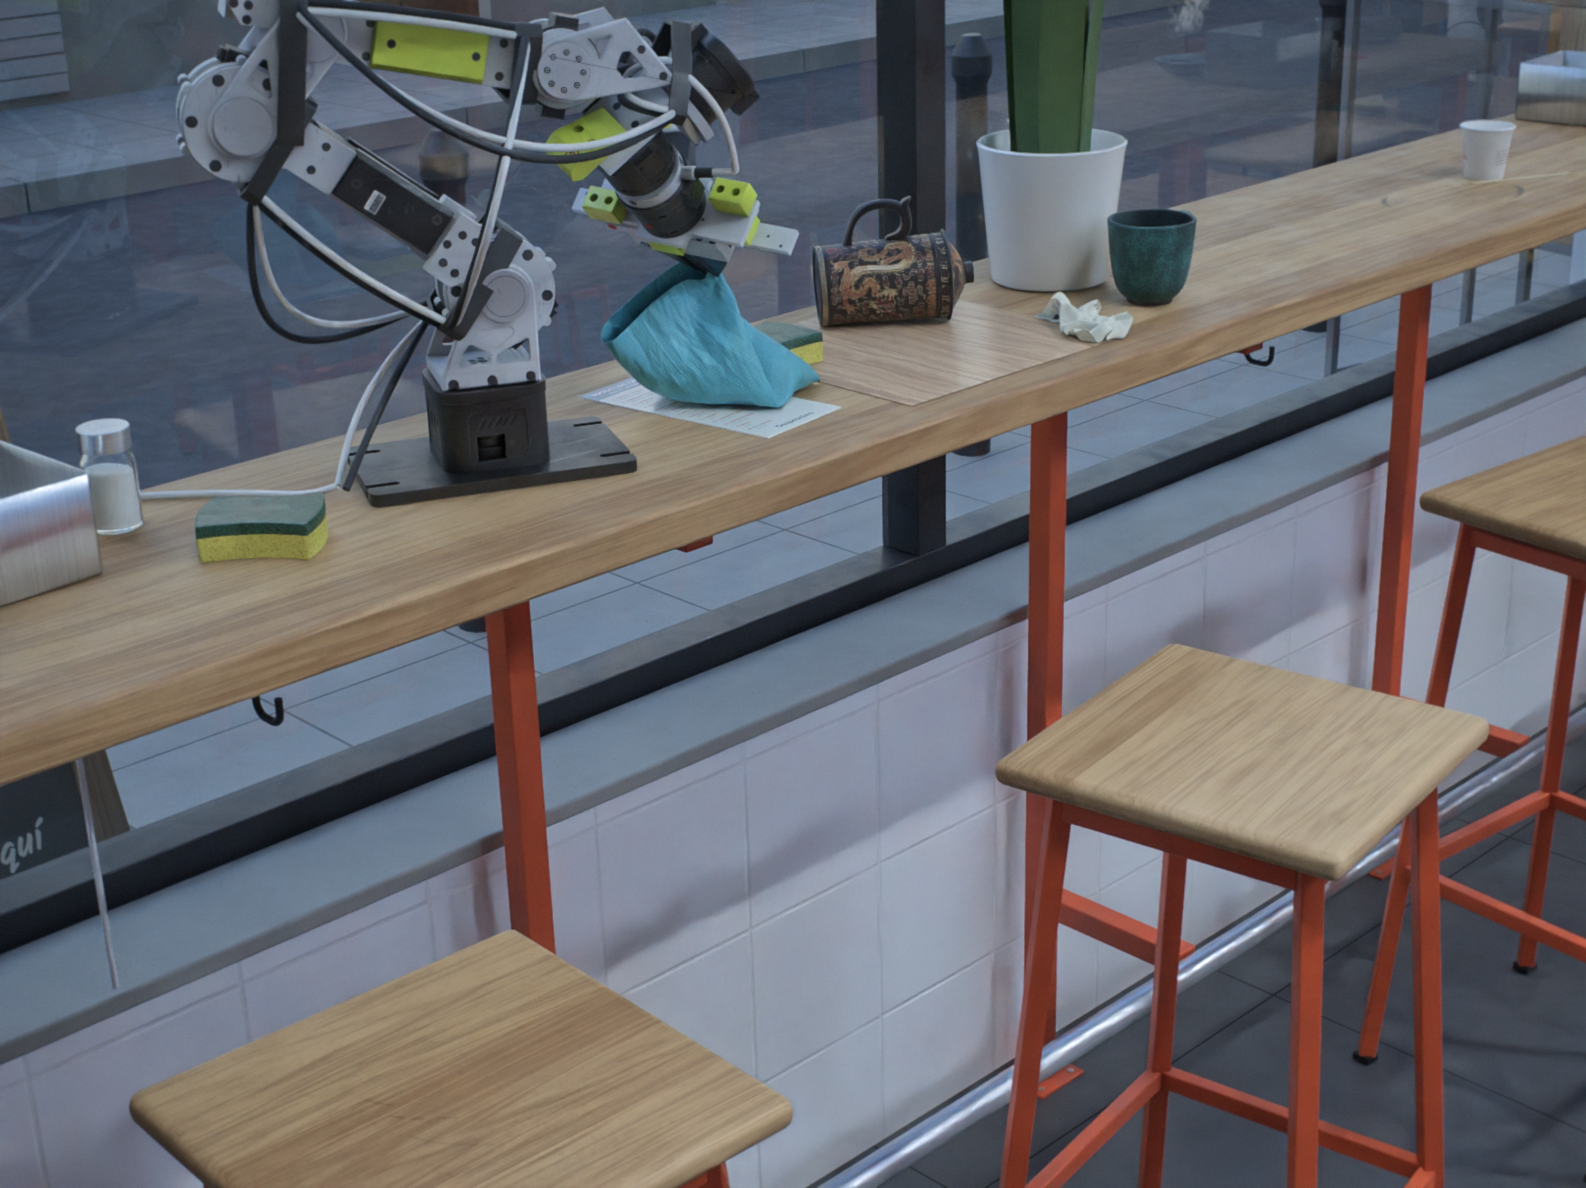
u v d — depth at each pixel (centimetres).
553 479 175.5
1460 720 199.0
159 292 715.8
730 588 436.7
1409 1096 275.0
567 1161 142.7
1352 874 274.4
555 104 168.7
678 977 237.3
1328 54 569.7
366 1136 145.8
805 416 189.9
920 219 253.6
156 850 204.4
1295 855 178.5
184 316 686.8
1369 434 316.5
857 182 844.7
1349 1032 288.3
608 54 167.9
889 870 257.8
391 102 975.0
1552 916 313.7
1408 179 272.2
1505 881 323.1
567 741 230.8
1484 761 357.2
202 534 160.8
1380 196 263.8
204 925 198.0
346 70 1063.2
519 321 172.9
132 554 163.7
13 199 829.6
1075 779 190.5
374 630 153.2
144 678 142.7
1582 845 332.3
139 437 574.2
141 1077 192.8
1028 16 219.6
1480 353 350.3
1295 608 305.6
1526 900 296.0
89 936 196.7
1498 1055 282.6
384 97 987.8
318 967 203.3
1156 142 901.5
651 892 231.2
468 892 213.7
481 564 159.8
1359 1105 273.6
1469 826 279.7
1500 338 353.6
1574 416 349.3
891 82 250.1
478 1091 150.2
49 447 568.5
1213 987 299.1
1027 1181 261.5
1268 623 301.7
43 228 809.2
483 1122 146.9
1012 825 272.4
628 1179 140.9
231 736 380.2
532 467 176.3
